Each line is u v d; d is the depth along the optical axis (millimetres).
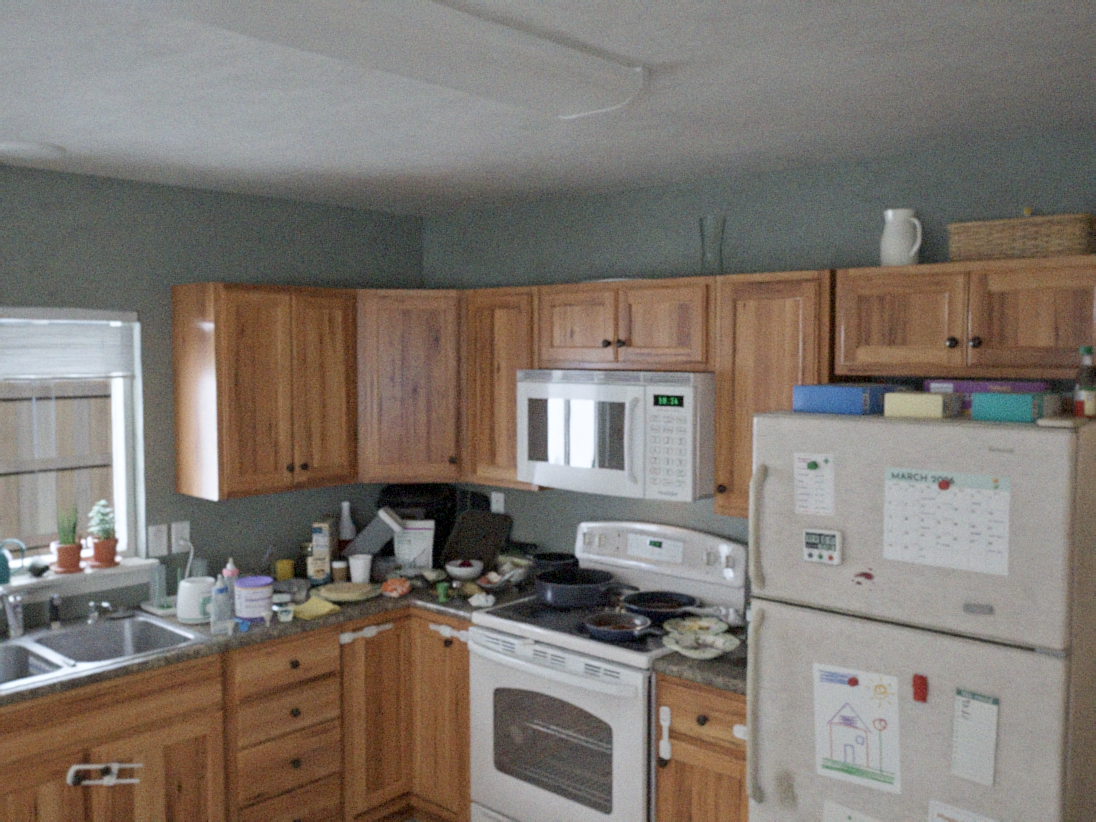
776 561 2559
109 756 2942
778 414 2545
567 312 3591
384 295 3940
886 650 2372
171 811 3102
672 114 2560
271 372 3652
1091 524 2227
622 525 3757
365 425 3951
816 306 2940
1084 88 2303
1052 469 2110
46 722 2807
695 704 2914
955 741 2266
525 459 3610
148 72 2168
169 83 2258
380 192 3851
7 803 2744
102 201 3491
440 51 1770
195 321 3579
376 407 3943
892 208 3102
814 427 2472
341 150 3028
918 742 2330
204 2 1509
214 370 3500
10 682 3157
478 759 3492
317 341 3793
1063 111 2528
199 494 3612
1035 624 2146
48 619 3412
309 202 4116
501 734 3457
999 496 2184
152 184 3622
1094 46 1981
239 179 3552
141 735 3018
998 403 2289
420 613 3757
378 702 3716
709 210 3545
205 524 3828
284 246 4037
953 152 2971
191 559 3791
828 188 3241
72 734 2861
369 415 3944
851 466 2411
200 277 3774
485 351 3880
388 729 3756
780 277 3032
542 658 3260
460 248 4410
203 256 3779
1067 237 2546
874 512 2378
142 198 3596
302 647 3425
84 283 3457
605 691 3026
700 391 3152
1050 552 2120
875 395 2533
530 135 2814
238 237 3884
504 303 3789
